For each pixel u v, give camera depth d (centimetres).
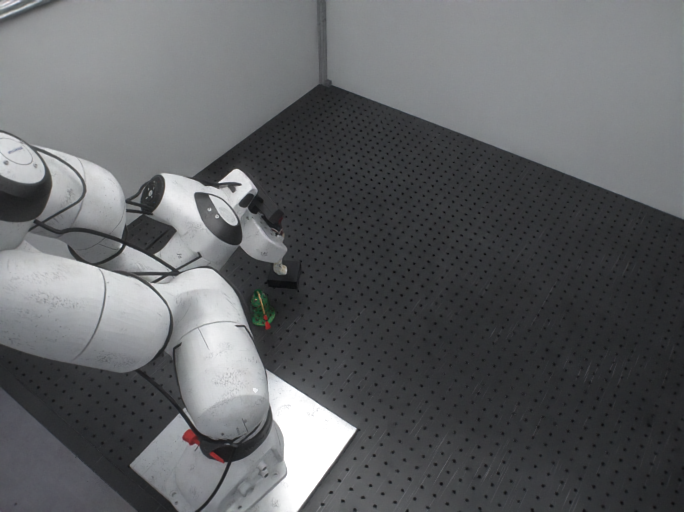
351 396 108.5
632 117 132.1
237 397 64.5
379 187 149.1
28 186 51.9
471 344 115.8
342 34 167.7
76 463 181.1
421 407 106.4
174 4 121.5
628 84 127.8
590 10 122.6
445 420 104.6
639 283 126.5
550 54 134.3
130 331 59.2
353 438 102.3
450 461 99.3
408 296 124.4
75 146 116.8
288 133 165.6
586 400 107.1
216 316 71.0
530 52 136.9
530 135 151.7
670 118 127.0
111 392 108.7
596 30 124.5
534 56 137.0
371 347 115.5
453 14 142.6
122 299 59.0
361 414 105.5
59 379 110.7
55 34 102.2
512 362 112.9
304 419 102.9
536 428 103.4
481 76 149.2
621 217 141.1
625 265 130.2
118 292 59.0
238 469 87.8
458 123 163.4
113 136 123.9
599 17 122.4
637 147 136.0
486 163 155.8
